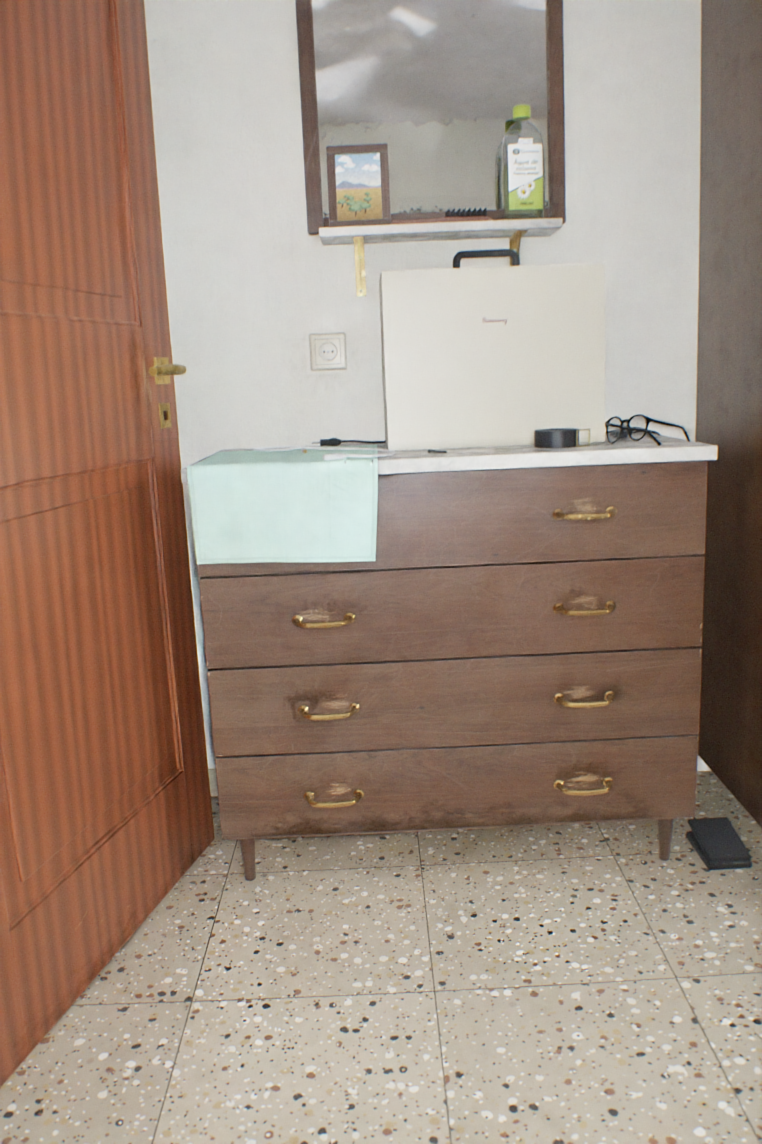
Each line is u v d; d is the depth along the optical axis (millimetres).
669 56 1909
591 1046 1338
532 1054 1329
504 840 1958
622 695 1712
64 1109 1257
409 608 1672
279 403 2050
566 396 1778
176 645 1821
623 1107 1220
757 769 1804
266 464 1603
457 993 1473
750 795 1844
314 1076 1305
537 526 1643
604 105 1928
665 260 1996
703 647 2084
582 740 1735
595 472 1625
